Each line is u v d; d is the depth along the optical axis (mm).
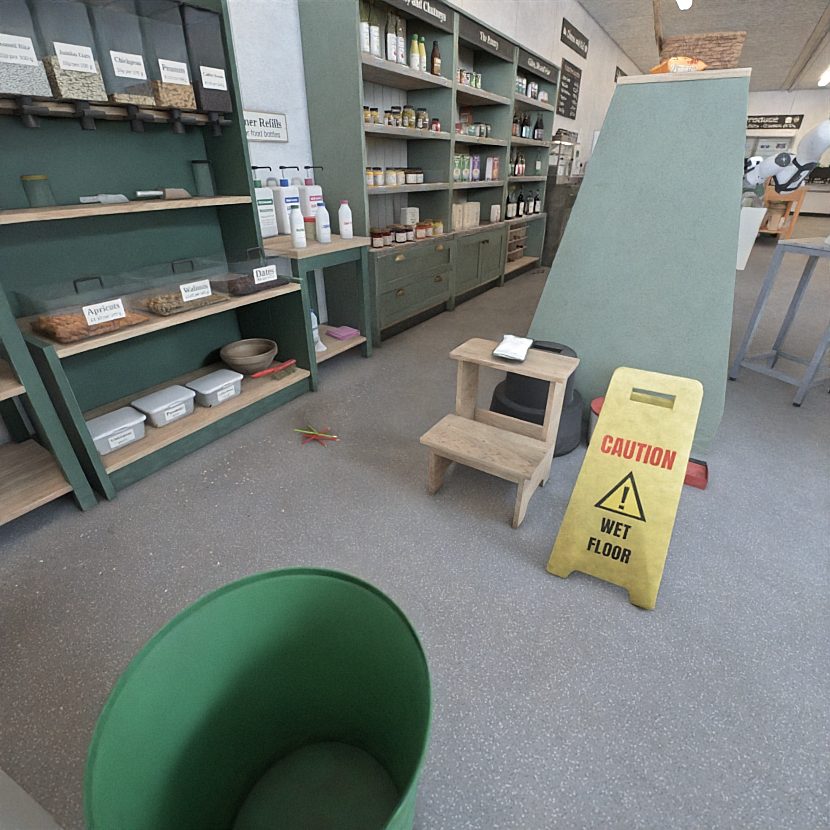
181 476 1725
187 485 1676
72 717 952
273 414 2162
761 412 2173
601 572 1234
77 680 1024
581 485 1216
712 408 1770
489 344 1591
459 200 4167
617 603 1216
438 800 829
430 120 3132
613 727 939
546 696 999
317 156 2590
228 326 2432
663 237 1620
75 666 1054
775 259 2172
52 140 1579
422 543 1417
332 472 1749
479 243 3816
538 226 5149
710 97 1386
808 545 1394
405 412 2178
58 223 1666
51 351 1319
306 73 2401
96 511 1545
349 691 823
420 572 1315
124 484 1654
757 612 1183
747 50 7184
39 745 901
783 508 1551
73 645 1102
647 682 1023
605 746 907
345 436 1984
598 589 1257
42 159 1571
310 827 789
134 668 566
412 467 1778
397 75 2633
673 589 1254
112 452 1651
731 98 1359
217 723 725
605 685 1019
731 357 2816
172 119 1683
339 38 2217
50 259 1676
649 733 927
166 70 1596
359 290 2605
